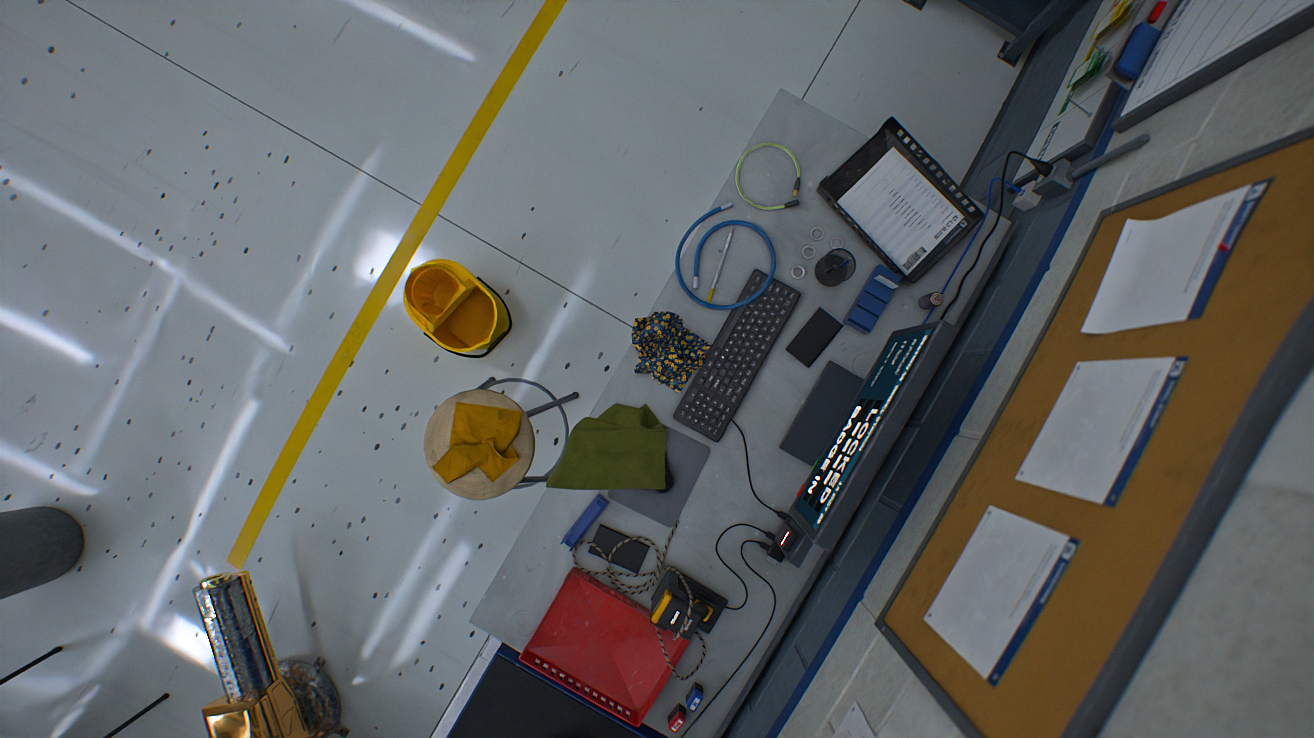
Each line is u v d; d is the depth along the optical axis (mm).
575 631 1796
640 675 1793
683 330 1778
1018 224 1828
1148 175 1238
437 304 2614
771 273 1782
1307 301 708
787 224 1813
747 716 1724
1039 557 930
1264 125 984
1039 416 1144
